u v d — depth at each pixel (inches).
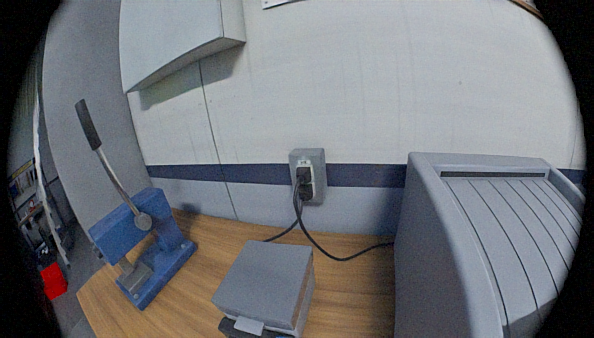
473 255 4.06
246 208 23.21
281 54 14.54
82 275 43.17
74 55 10.60
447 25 9.08
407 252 10.76
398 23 10.63
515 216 5.56
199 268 17.09
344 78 14.00
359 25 11.72
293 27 13.21
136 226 13.60
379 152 15.62
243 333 8.98
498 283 3.39
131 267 12.98
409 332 6.32
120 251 11.47
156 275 14.44
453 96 11.49
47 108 8.60
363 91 13.98
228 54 15.74
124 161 23.42
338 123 15.72
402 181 15.95
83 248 60.77
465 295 3.17
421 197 9.09
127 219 12.74
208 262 17.89
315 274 15.67
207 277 16.01
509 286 3.01
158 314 11.32
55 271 30.17
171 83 19.04
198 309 12.56
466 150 12.71
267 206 21.96
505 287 3.10
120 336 7.66
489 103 10.24
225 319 9.89
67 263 42.65
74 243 62.94
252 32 14.24
